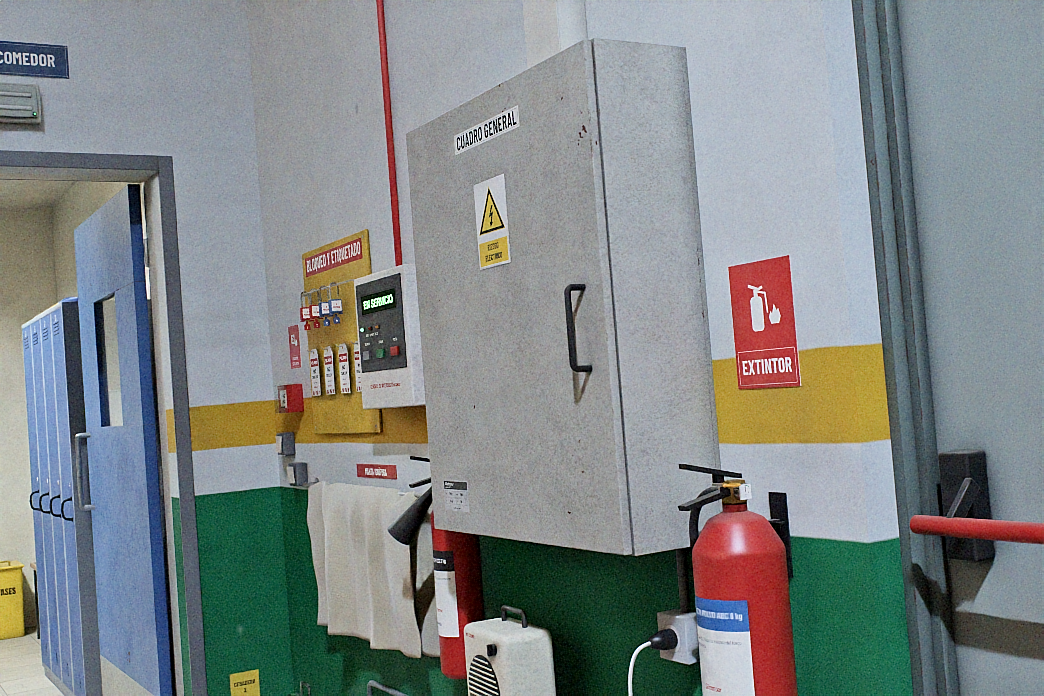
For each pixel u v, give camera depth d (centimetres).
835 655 186.6
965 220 176.7
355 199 342.9
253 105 417.0
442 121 246.1
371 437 340.8
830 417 185.2
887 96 184.6
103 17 392.9
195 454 397.7
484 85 274.7
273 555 408.7
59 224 756.2
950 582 182.1
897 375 182.2
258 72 411.1
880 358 183.7
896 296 183.3
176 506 397.1
